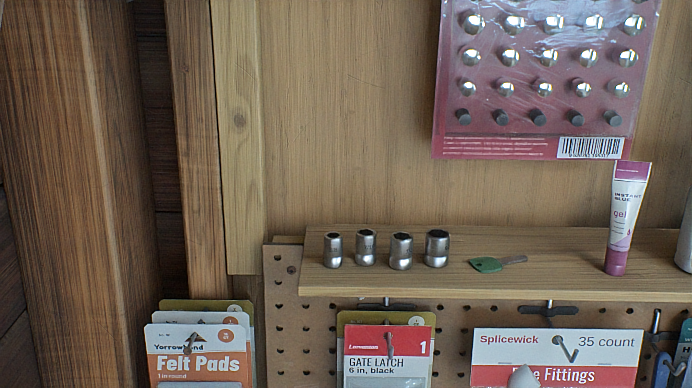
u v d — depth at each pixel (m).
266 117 0.640
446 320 0.653
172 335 0.631
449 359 0.670
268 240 0.689
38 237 0.609
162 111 0.699
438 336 0.660
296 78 0.626
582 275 0.557
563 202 0.672
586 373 0.631
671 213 0.675
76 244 0.611
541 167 0.658
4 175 0.588
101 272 0.622
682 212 0.675
